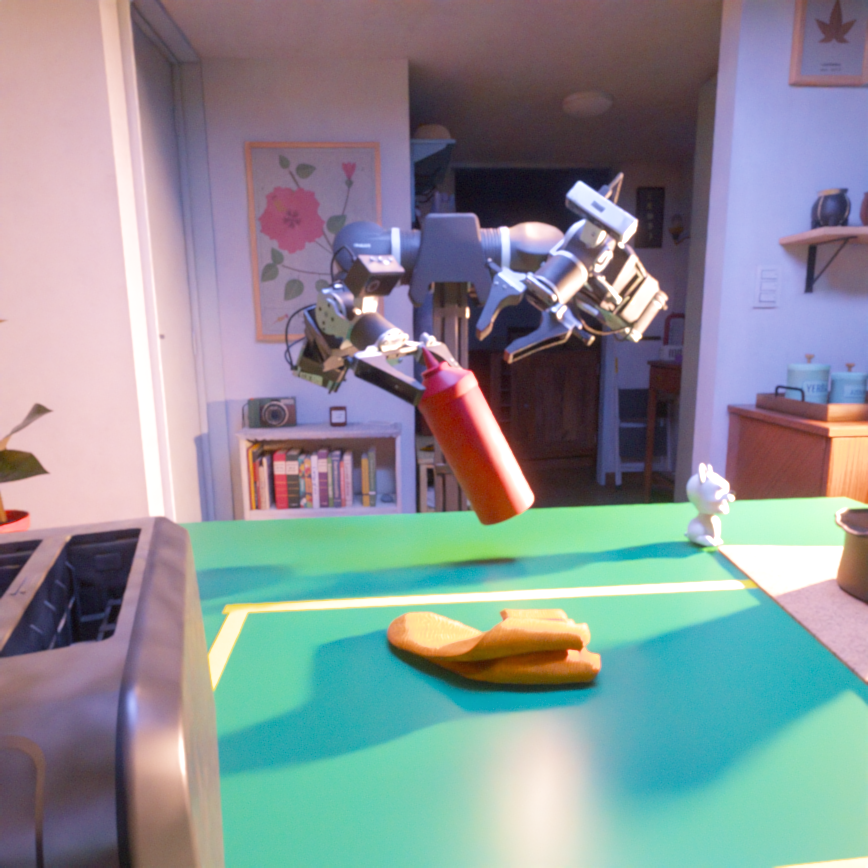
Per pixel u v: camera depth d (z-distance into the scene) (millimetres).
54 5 1482
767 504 1000
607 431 3960
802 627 594
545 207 7272
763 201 1654
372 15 1920
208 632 599
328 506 2314
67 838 171
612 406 3937
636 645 564
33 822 172
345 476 2303
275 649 565
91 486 1696
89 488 1697
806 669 521
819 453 1370
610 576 720
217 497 2476
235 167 2270
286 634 593
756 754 419
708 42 2133
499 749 427
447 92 2555
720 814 368
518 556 787
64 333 1619
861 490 1357
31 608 272
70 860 170
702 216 2454
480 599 663
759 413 1577
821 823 361
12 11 1480
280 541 854
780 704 474
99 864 173
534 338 769
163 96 2099
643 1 1858
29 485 1686
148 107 1968
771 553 774
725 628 594
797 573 711
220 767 413
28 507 1697
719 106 1682
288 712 472
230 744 436
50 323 1613
